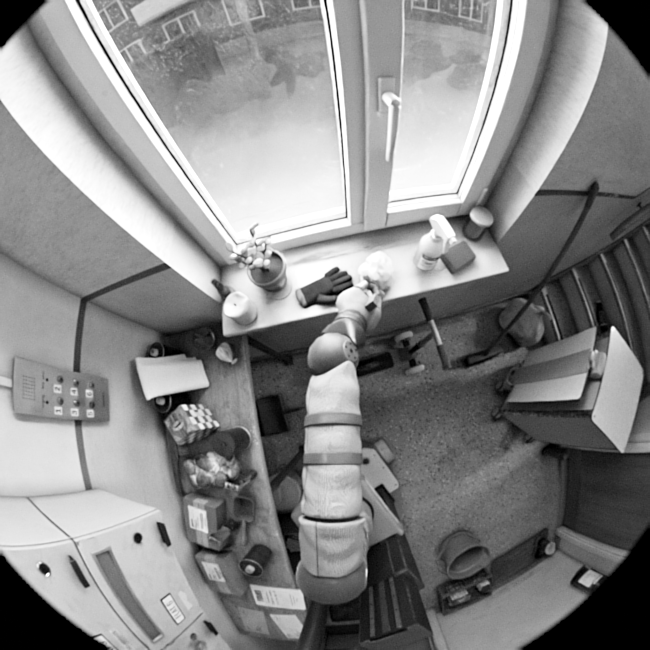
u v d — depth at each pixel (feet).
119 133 0.898
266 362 5.221
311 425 0.935
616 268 2.873
